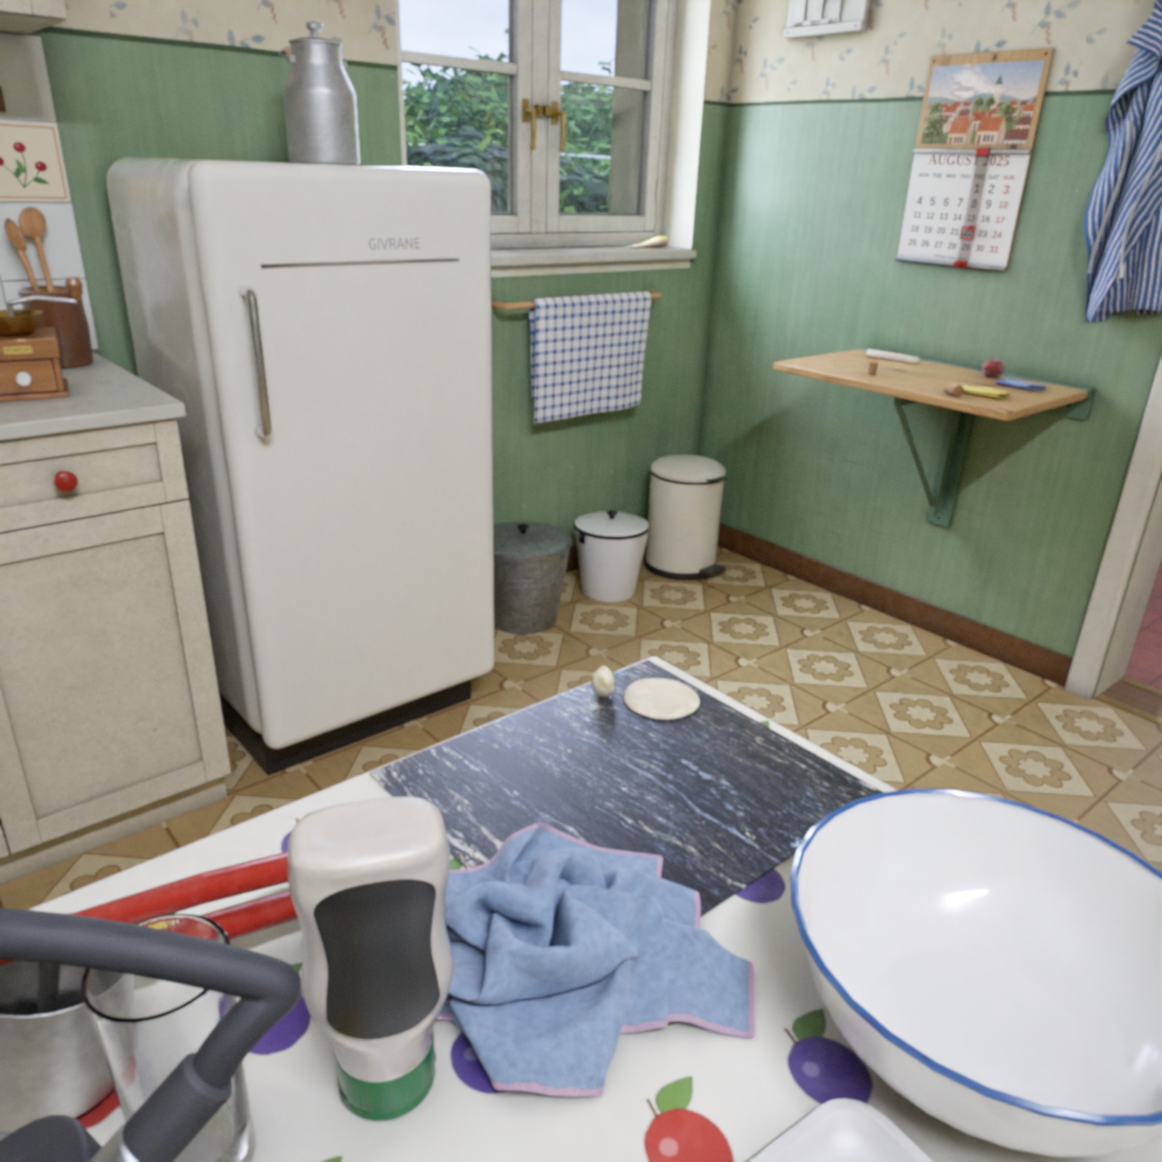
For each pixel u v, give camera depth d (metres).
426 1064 0.509
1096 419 2.280
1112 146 2.085
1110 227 2.116
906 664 2.596
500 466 2.771
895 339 2.640
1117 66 2.063
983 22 2.253
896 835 0.650
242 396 1.605
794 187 2.770
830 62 2.583
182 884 0.538
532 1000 0.574
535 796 0.768
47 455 1.459
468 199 1.761
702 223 2.976
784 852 0.715
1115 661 2.474
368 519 1.856
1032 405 2.064
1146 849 1.900
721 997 0.579
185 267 1.576
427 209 1.713
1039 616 2.517
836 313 2.766
